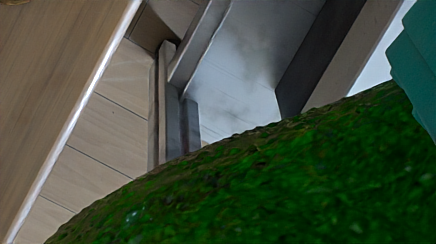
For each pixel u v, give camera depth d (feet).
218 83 3.359
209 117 3.407
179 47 3.437
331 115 0.400
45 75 1.243
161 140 3.059
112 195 0.422
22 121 1.266
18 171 1.294
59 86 1.250
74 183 4.041
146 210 0.389
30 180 1.300
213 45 3.304
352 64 1.828
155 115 3.323
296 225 0.358
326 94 1.908
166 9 3.770
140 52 3.833
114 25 1.222
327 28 3.124
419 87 0.292
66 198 4.067
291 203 0.365
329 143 0.380
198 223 0.371
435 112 0.278
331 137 0.384
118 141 3.978
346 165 0.370
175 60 3.407
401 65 0.308
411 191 0.356
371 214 0.354
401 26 1.755
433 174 0.357
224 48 3.310
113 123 3.945
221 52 3.315
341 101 0.413
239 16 3.268
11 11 1.208
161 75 3.493
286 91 3.244
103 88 3.884
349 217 0.355
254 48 3.316
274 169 0.380
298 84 3.161
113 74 3.863
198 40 3.332
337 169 0.370
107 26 1.222
